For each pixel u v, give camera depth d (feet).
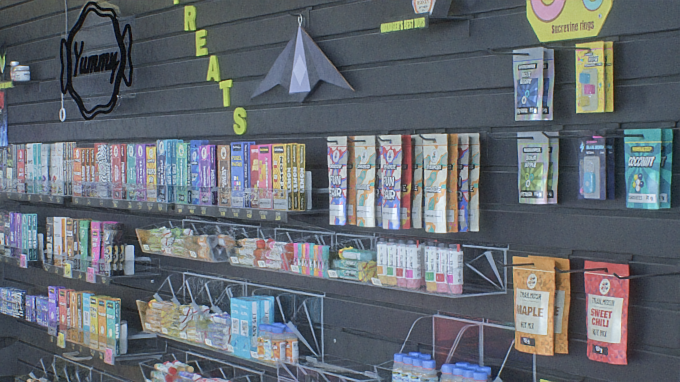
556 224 8.634
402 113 10.101
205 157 11.710
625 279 7.917
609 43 8.041
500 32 9.075
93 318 14.098
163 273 13.911
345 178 10.073
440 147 9.029
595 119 8.298
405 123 10.070
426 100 9.831
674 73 7.720
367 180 9.812
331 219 10.177
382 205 9.643
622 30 8.075
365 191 9.821
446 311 9.685
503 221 9.098
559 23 8.540
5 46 18.176
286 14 11.685
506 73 9.032
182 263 13.507
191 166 11.997
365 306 10.607
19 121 17.780
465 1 9.400
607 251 8.234
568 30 8.469
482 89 9.349
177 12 13.467
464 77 9.432
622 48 8.079
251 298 11.626
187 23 13.216
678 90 7.696
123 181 13.382
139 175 12.962
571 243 8.515
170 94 13.656
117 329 13.615
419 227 9.544
